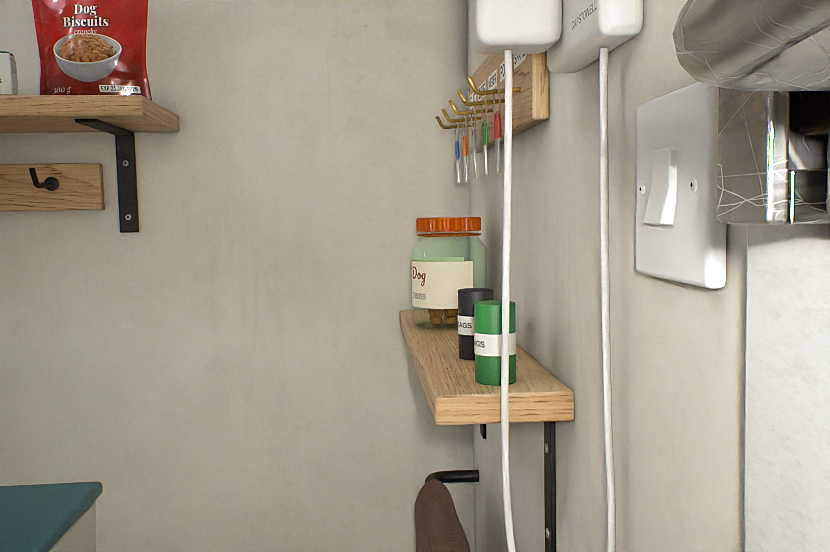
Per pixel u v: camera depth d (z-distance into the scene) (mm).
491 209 905
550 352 639
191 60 1044
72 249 1052
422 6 1059
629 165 444
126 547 1088
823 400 236
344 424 1096
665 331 397
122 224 1050
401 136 1071
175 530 1091
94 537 942
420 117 1070
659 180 367
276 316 1078
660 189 365
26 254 1049
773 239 261
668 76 386
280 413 1088
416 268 877
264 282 1073
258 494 1095
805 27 109
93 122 898
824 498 237
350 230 1076
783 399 258
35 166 1028
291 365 1084
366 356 1091
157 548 1091
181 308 1068
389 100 1066
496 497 921
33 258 1050
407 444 1104
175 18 1039
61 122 927
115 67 941
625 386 459
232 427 1085
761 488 274
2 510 876
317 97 1059
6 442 1066
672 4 380
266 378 1083
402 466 1106
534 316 695
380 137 1069
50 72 946
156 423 1078
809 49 139
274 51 1051
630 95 440
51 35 943
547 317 646
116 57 939
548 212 634
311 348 1084
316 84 1058
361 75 1061
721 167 231
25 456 1069
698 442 362
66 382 1065
